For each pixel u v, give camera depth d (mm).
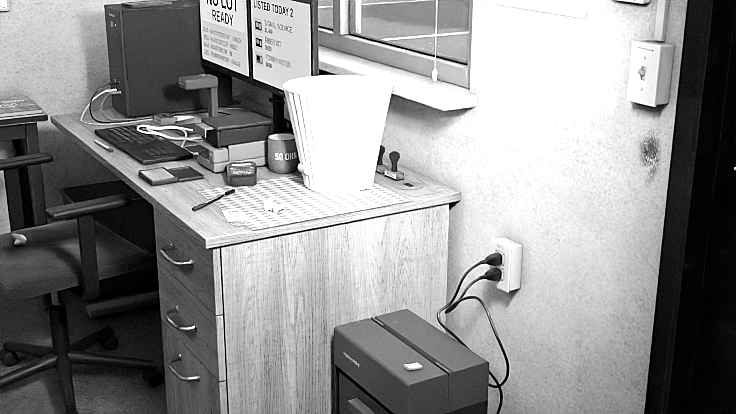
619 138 1992
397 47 2762
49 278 2685
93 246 2664
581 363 2206
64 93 3686
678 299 1915
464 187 2492
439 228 2516
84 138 3011
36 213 3443
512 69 2252
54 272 2714
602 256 2090
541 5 2127
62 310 2942
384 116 2480
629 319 2050
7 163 3008
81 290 2781
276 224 2255
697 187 1850
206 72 3360
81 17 3643
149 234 3681
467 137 2446
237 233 2203
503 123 2312
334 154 2429
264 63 2876
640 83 1862
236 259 2231
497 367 2492
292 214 2324
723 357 1955
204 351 2357
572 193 2141
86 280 2676
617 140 1997
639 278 2006
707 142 1829
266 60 2861
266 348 2341
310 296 2365
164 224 2472
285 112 3338
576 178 2122
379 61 2802
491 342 2497
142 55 3228
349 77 2610
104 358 3003
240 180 2528
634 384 2068
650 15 1870
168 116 3196
